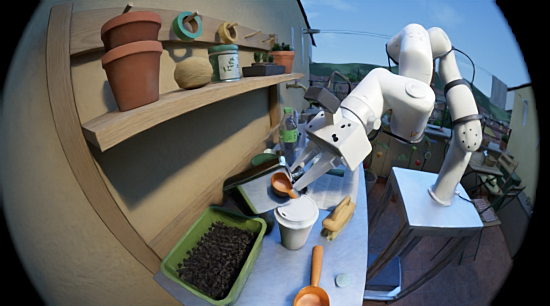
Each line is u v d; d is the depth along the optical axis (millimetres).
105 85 198
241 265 287
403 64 260
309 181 263
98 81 182
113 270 206
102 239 201
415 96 180
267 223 394
